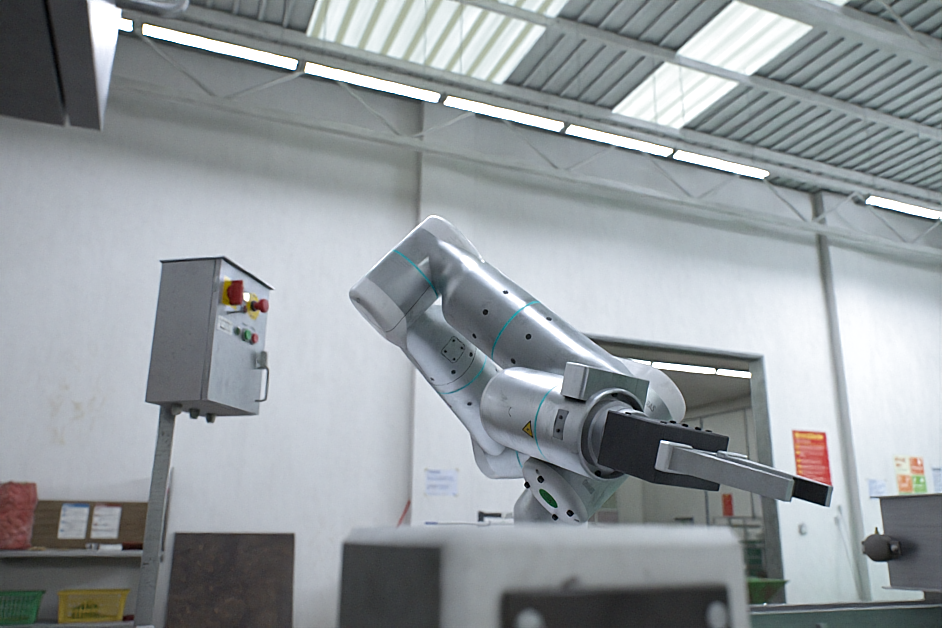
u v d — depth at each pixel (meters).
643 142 7.698
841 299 11.272
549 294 9.464
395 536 0.260
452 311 1.057
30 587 6.630
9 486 6.362
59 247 7.388
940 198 11.742
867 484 10.574
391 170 9.019
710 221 10.826
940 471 11.419
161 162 7.976
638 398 0.827
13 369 6.984
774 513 10.011
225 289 1.956
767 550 10.051
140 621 1.850
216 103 7.679
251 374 2.064
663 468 0.666
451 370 1.198
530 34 8.085
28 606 6.592
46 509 6.780
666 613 0.239
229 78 8.501
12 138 7.462
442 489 8.151
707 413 15.908
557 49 8.420
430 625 0.221
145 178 7.871
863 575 10.273
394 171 9.031
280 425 7.798
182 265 1.964
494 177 9.567
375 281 1.098
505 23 7.914
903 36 7.926
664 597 0.240
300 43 8.088
